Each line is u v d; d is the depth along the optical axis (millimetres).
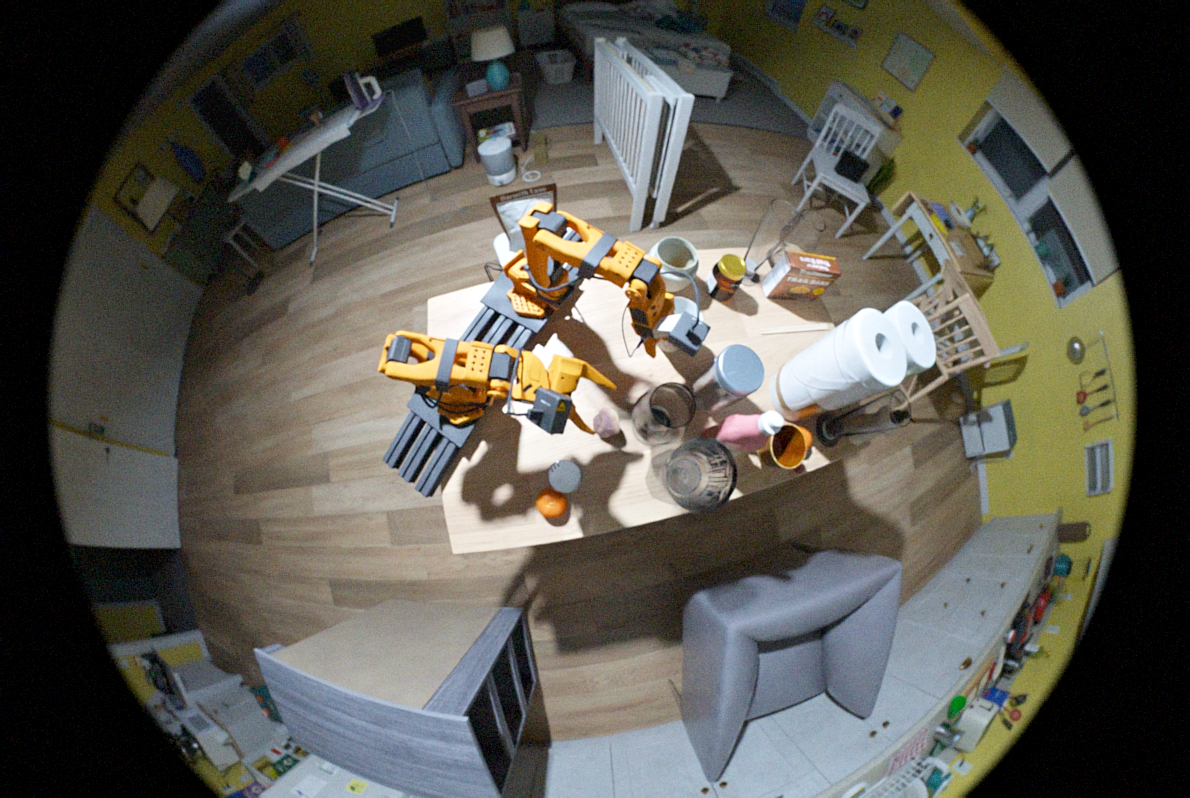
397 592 1285
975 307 666
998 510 1100
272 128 2177
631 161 1396
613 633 1263
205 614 1026
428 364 369
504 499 573
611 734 1099
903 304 370
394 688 526
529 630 1264
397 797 432
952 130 763
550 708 1147
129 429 785
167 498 1131
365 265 1741
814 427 604
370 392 1532
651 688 1179
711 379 518
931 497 1362
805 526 1368
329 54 1650
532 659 1165
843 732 557
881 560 722
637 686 1184
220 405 1509
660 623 1273
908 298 1465
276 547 1291
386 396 1527
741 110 2256
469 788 375
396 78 1127
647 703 1154
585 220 1784
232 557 1229
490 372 390
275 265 1810
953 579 988
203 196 1299
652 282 418
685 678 890
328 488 1402
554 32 2620
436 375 369
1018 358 916
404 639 833
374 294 1681
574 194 1842
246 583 1194
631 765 808
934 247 1106
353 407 1512
